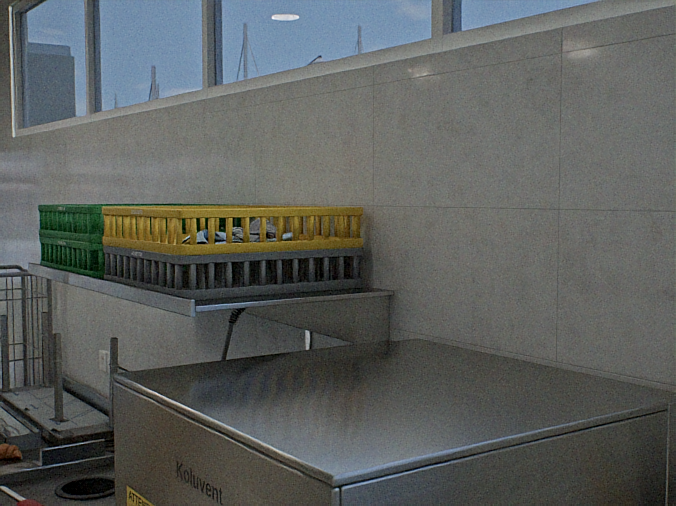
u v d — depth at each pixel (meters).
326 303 2.025
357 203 2.245
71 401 3.926
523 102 1.763
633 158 1.554
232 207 2.499
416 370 1.616
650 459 1.354
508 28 1.817
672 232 1.496
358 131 2.229
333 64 2.344
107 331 3.803
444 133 1.961
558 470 1.232
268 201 2.617
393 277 2.135
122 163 3.576
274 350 2.624
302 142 2.448
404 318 2.106
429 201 2.013
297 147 2.471
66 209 2.523
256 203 2.677
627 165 1.565
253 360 1.714
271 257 2.019
